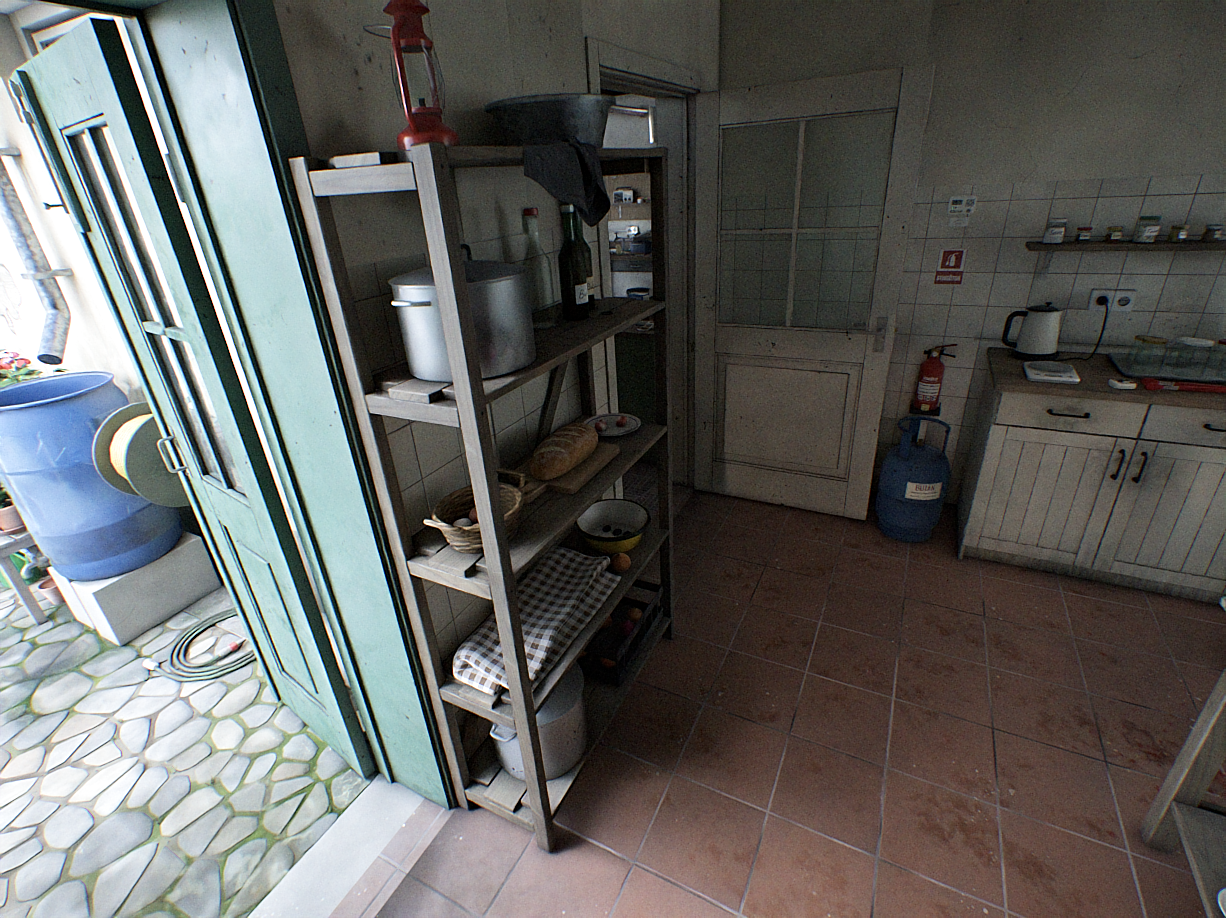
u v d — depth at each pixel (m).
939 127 2.585
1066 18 2.273
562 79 1.764
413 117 1.039
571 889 1.594
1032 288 2.668
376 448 1.277
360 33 1.156
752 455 3.261
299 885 1.646
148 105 1.837
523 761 1.536
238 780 1.959
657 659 2.327
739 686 2.181
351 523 1.402
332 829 1.786
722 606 2.585
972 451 2.920
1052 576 2.629
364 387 1.221
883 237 2.539
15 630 2.735
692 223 2.933
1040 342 2.558
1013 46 2.372
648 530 2.188
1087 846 1.611
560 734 1.698
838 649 2.316
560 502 1.572
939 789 1.781
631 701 2.150
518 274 1.180
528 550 1.377
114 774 2.007
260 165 1.054
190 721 2.199
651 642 2.247
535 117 1.327
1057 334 2.555
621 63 2.031
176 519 2.742
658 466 2.089
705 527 3.162
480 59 1.450
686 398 3.337
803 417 3.037
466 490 1.492
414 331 1.172
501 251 1.624
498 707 1.516
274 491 1.480
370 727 1.806
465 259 1.513
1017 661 2.206
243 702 2.260
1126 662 2.170
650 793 1.827
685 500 3.434
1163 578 2.408
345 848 1.732
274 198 1.072
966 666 2.200
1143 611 2.399
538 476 1.634
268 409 1.350
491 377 1.204
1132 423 2.242
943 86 2.522
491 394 1.130
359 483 1.320
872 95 2.355
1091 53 2.280
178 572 2.752
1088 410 2.290
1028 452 2.452
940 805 1.737
